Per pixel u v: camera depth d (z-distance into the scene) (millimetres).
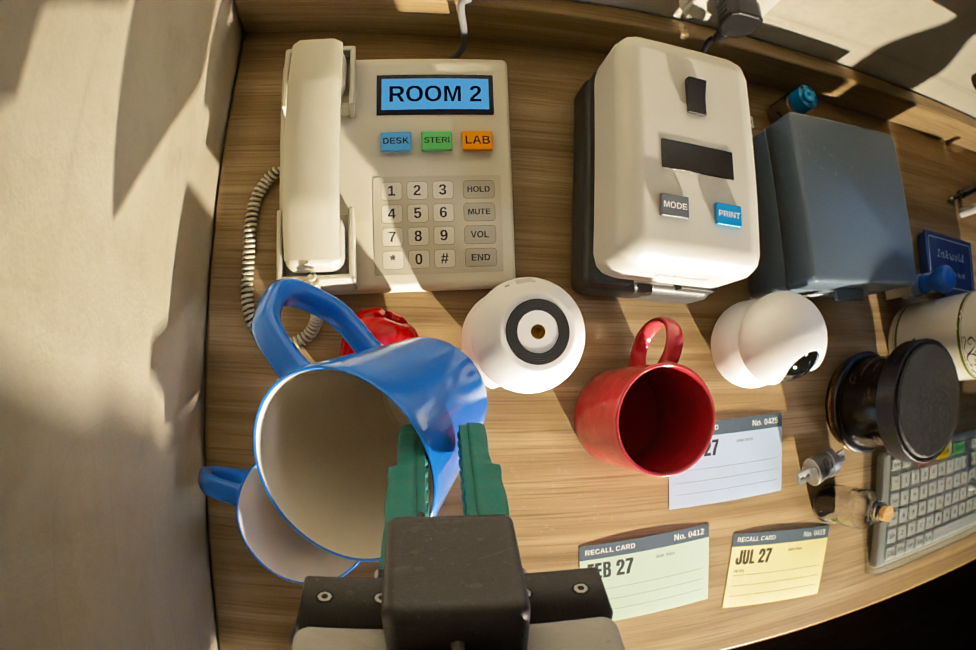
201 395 464
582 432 491
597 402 461
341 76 425
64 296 230
